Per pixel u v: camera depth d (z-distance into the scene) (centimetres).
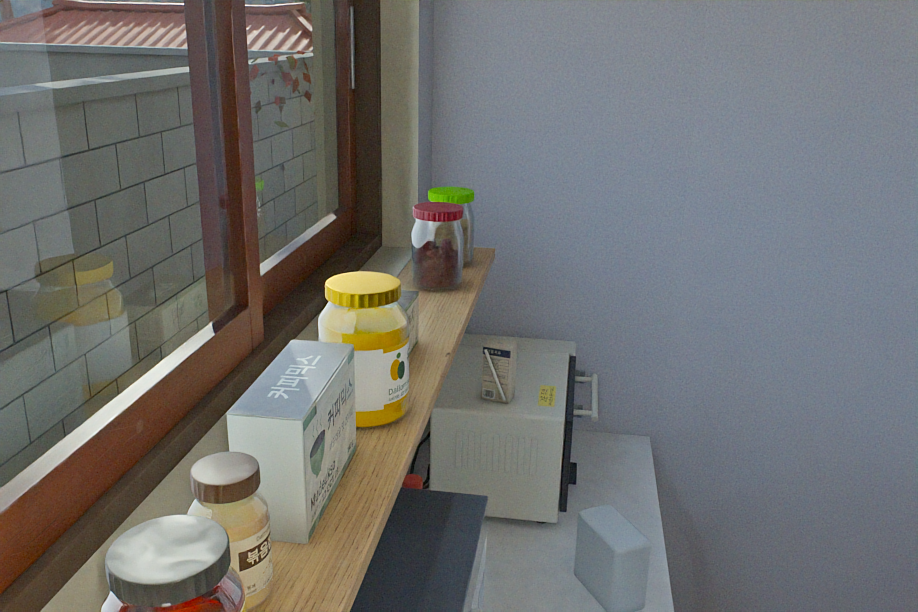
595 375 164.7
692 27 158.3
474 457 148.0
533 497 148.8
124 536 52.3
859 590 190.6
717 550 192.8
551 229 174.7
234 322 98.0
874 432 178.2
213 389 93.9
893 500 182.5
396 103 156.2
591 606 131.6
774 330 174.5
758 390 179.1
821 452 181.5
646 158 167.2
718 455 185.3
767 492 186.3
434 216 135.0
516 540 147.8
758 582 193.8
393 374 91.3
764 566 192.3
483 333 184.4
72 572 66.7
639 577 128.6
